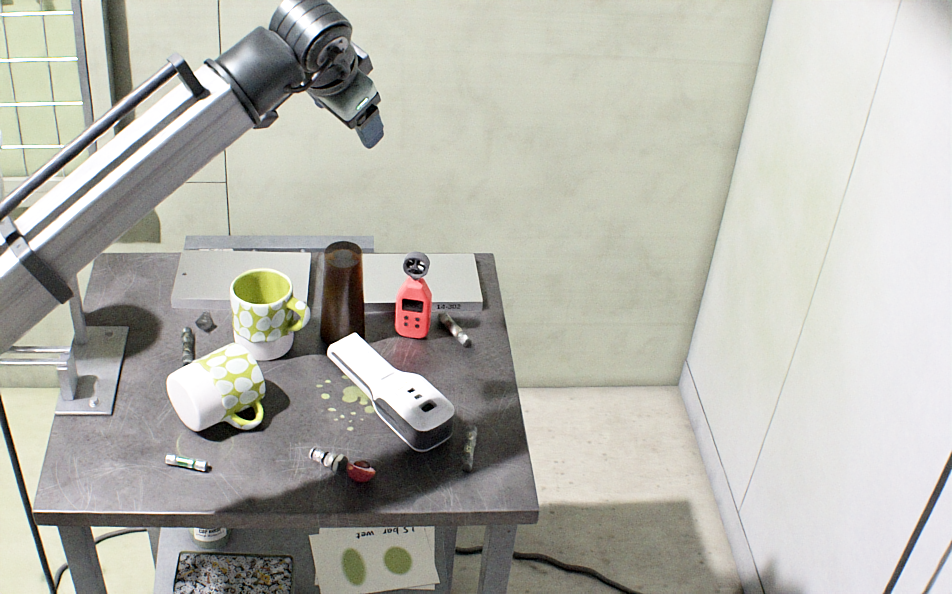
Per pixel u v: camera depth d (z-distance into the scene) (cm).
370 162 240.0
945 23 156.2
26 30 208.1
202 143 108.7
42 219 104.8
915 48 165.7
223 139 110.0
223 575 188.6
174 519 136.8
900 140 171.9
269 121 120.4
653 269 265.2
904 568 169.3
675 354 283.1
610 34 225.7
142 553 235.7
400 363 160.6
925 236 164.6
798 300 213.8
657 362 284.2
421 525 141.2
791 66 215.2
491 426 152.2
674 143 243.6
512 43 225.2
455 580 237.4
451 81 229.5
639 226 256.9
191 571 188.3
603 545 247.6
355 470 140.7
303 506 138.8
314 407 152.5
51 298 106.1
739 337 246.6
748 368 240.9
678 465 268.1
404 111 233.0
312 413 151.6
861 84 185.1
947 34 155.8
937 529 159.6
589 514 254.4
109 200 105.3
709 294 267.0
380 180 243.1
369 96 122.8
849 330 191.5
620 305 271.3
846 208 192.4
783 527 219.7
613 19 223.6
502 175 245.1
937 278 161.1
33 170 228.0
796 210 214.6
